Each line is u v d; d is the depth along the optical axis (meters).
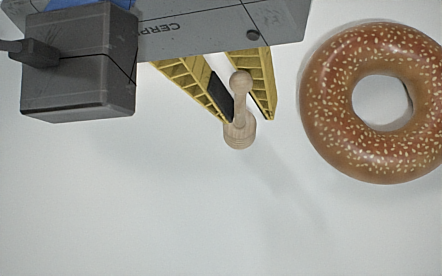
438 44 0.503
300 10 0.363
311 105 0.492
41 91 0.321
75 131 0.522
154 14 0.369
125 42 0.322
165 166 0.515
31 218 0.508
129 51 0.324
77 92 0.312
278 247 0.501
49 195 0.512
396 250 0.499
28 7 0.383
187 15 0.365
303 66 0.530
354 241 0.501
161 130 0.521
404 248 0.499
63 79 0.317
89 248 0.503
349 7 0.540
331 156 0.489
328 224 0.504
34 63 0.315
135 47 0.328
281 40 0.366
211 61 0.532
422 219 0.503
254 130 0.494
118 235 0.505
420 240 0.500
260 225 0.504
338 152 0.485
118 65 0.316
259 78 0.433
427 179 0.510
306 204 0.507
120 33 0.319
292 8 0.355
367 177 0.488
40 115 0.326
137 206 0.509
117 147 0.519
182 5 0.360
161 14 0.368
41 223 0.507
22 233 0.506
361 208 0.506
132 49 0.326
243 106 0.450
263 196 0.509
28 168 0.516
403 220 0.504
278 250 0.500
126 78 0.321
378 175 0.484
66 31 0.320
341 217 0.505
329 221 0.504
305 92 0.496
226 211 0.507
